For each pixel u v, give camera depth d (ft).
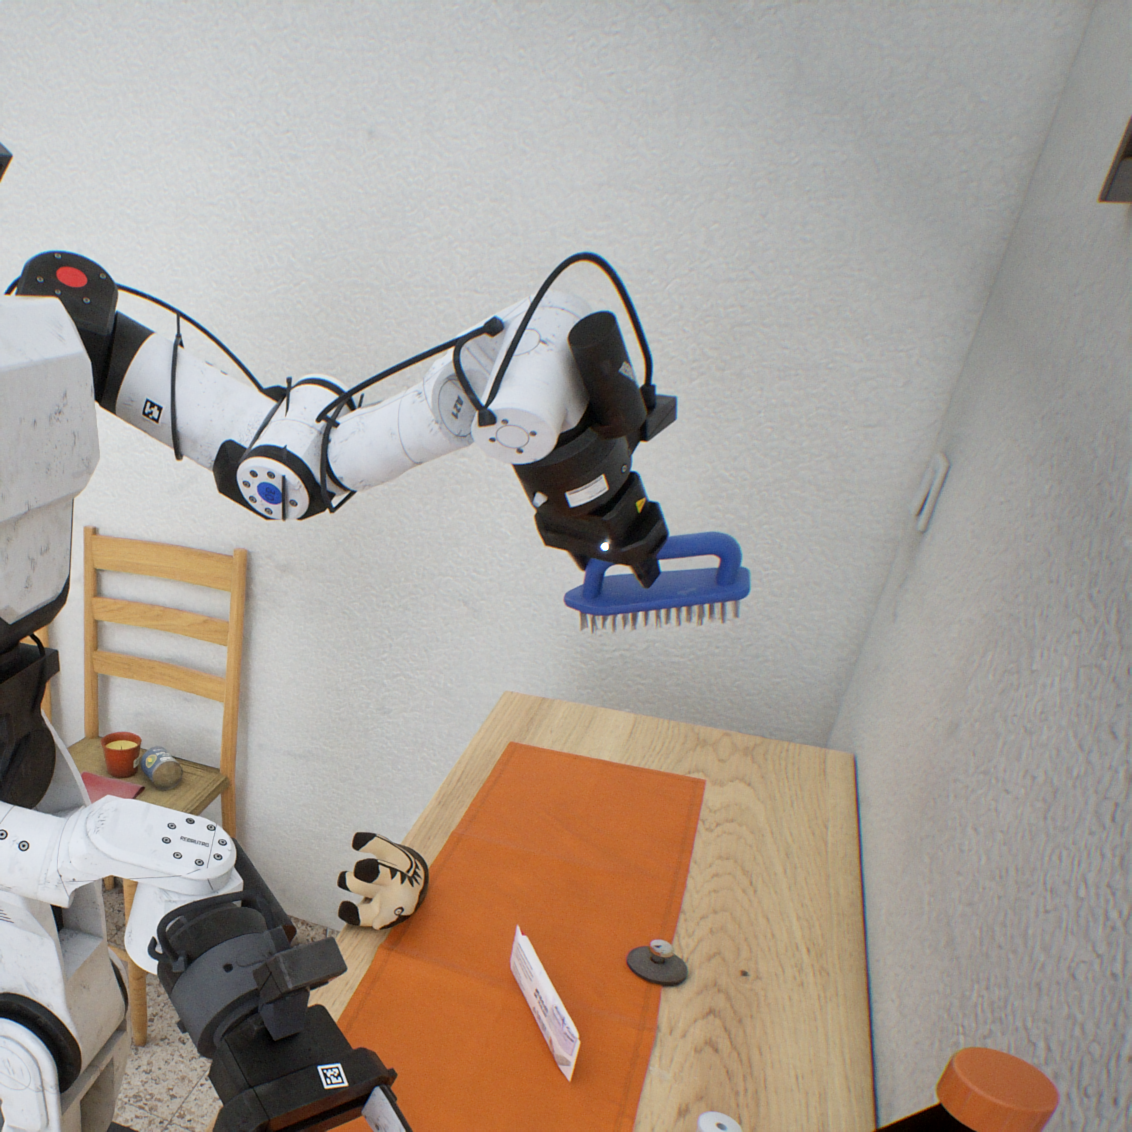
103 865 2.245
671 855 3.454
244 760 6.960
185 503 6.264
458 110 4.597
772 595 4.852
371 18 4.604
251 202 5.241
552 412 2.377
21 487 2.670
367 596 5.928
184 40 5.047
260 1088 1.953
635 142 4.325
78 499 6.661
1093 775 1.742
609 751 4.157
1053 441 2.536
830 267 4.188
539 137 4.489
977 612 2.816
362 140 4.850
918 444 4.308
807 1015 2.746
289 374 5.556
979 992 1.998
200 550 6.293
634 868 3.388
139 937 2.412
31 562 2.855
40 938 3.429
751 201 4.220
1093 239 2.682
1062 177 3.253
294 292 5.340
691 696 5.257
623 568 5.139
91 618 6.897
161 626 6.676
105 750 6.670
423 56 4.570
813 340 4.327
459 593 5.637
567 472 2.598
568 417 2.450
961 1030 2.040
